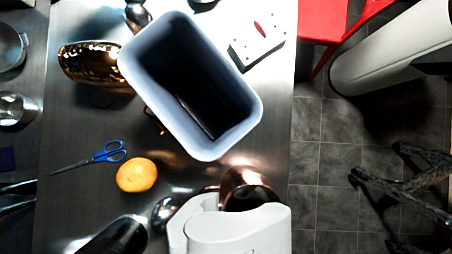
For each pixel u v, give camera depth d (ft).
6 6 3.040
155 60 0.849
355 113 3.910
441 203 3.953
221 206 0.769
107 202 1.144
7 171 3.005
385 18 3.963
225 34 1.186
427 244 3.929
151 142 1.159
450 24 1.812
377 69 2.753
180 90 1.155
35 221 1.127
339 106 3.899
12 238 2.993
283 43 1.200
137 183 0.895
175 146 1.165
